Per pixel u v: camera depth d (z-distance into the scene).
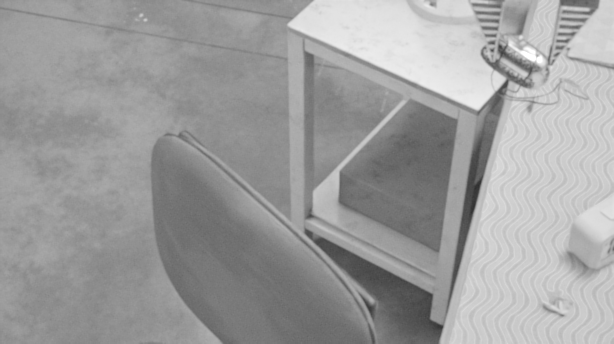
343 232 2.437
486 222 1.690
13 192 2.683
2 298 2.503
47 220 2.632
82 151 2.758
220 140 2.777
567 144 1.781
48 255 2.572
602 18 1.931
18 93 2.877
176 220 1.641
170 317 2.470
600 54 1.881
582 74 1.872
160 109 2.840
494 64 1.407
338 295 1.428
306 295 1.460
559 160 1.761
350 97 2.860
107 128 2.803
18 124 2.813
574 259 1.648
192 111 2.835
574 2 1.345
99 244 2.590
